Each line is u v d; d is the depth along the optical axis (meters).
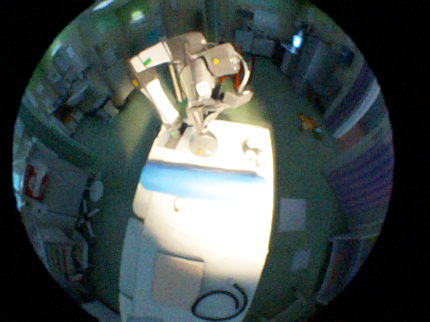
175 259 0.377
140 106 1.966
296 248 0.823
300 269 0.686
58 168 0.781
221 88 1.808
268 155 0.577
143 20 2.139
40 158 0.506
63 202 0.823
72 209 0.956
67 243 0.542
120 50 2.907
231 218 0.466
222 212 0.481
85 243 0.799
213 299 0.297
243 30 2.196
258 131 0.648
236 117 1.620
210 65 0.205
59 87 1.122
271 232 0.957
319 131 1.352
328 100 1.391
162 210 0.502
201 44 0.193
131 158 1.466
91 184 1.340
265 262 0.823
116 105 1.939
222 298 0.296
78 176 1.106
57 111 1.555
